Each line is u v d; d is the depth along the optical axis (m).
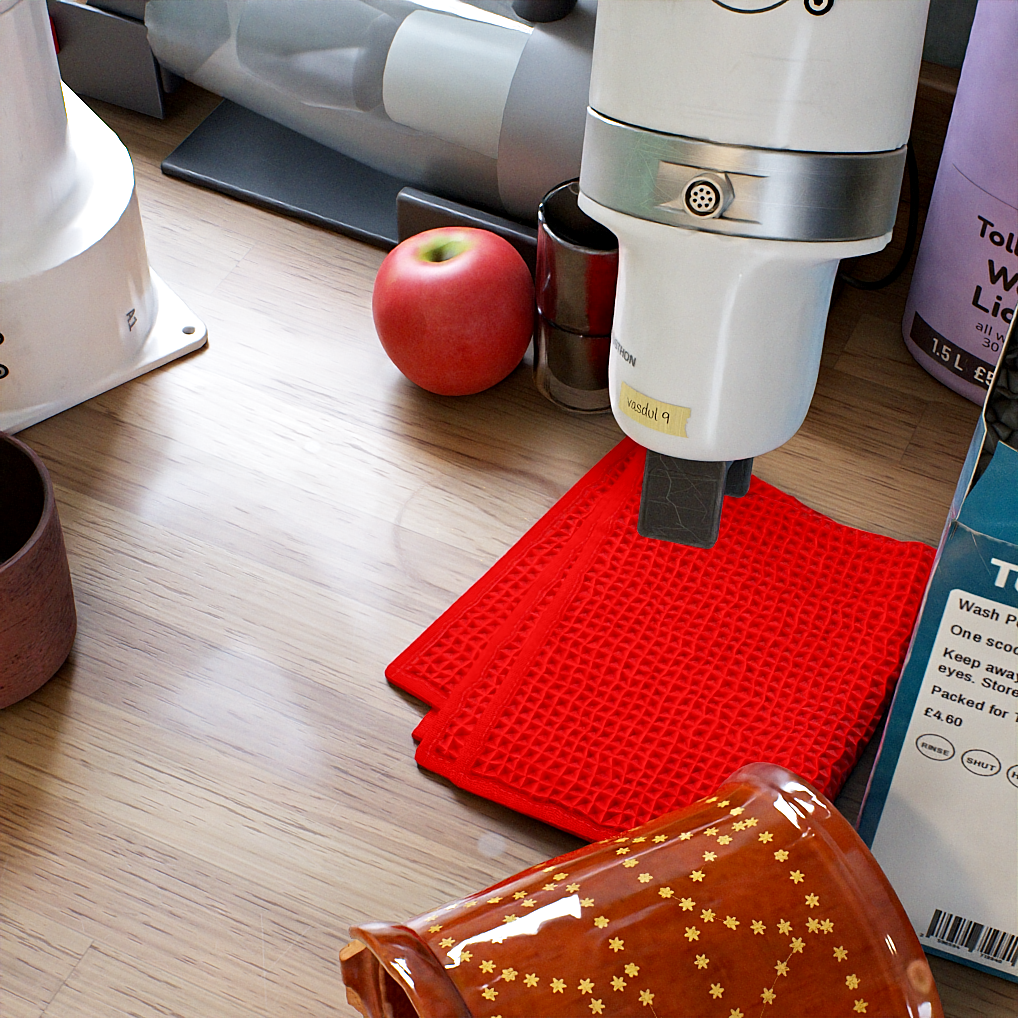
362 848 0.665
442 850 0.666
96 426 0.791
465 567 0.752
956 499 0.501
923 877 0.617
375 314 0.785
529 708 0.695
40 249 0.748
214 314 0.839
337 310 0.845
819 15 0.408
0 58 0.693
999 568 0.504
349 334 0.836
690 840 0.542
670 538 0.471
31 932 0.637
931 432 0.816
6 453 0.682
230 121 0.920
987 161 0.744
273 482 0.776
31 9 0.698
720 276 0.432
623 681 0.705
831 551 0.752
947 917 0.629
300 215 0.881
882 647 0.720
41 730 0.690
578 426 0.806
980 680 0.538
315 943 0.640
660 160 0.428
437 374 0.783
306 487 0.775
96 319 0.776
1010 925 0.619
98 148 0.792
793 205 0.426
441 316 0.766
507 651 0.714
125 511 0.761
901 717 0.563
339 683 0.711
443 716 0.694
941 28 0.865
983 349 0.801
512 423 0.805
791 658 0.717
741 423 0.448
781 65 0.413
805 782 0.553
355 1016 0.623
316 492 0.774
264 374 0.816
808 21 0.410
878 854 0.618
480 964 0.505
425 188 0.895
